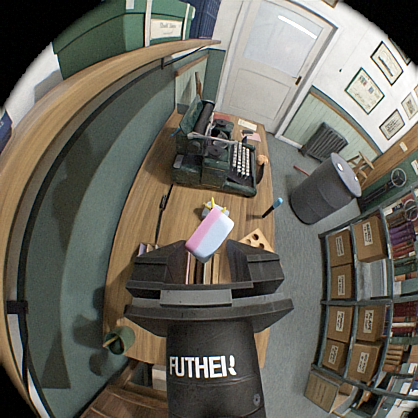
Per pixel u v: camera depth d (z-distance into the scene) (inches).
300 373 40.29
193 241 6.26
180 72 20.60
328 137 57.74
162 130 24.67
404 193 17.73
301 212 56.47
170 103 25.97
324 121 54.42
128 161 18.49
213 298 2.90
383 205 26.87
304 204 53.08
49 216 6.13
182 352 2.34
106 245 16.83
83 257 11.72
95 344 11.79
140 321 2.70
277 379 38.53
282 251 54.07
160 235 18.92
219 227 6.41
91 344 10.90
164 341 15.06
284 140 76.28
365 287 35.73
